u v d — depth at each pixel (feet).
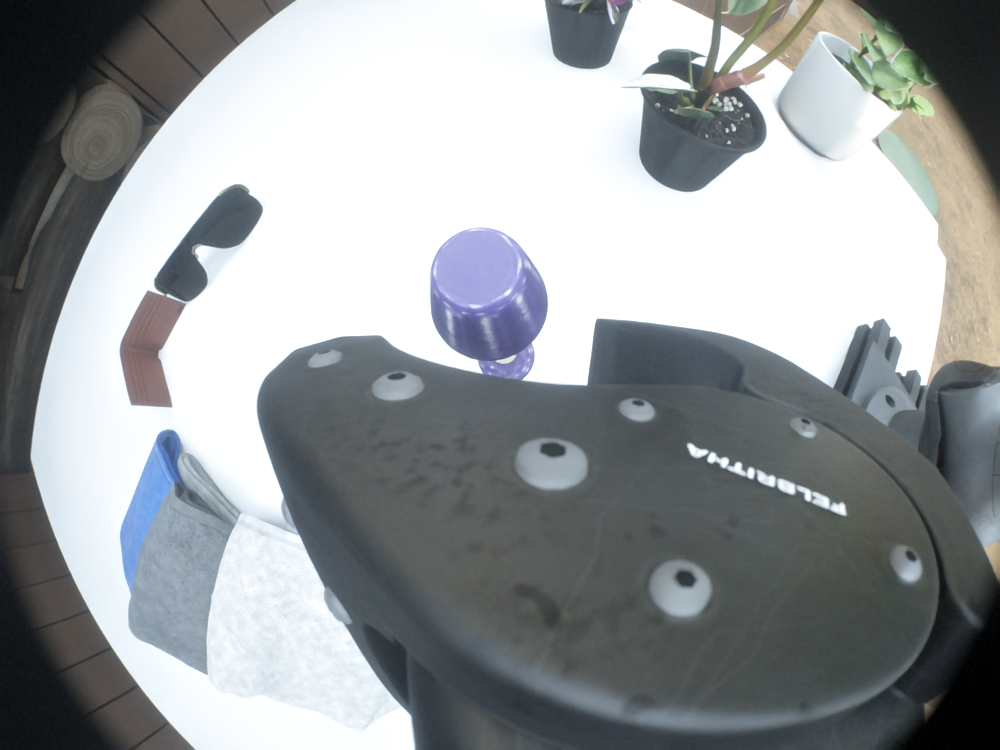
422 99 0.971
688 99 0.612
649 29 0.940
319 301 0.940
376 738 0.840
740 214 0.868
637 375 0.306
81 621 1.283
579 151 0.915
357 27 1.049
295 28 1.102
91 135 0.861
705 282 0.865
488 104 0.950
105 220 1.134
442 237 0.924
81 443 1.034
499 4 0.998
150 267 1.035
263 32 1.137
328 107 1.004
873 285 0.815
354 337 0.269
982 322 2.842
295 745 0.854
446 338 0.439
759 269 0.855
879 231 0.820
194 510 0.731
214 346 0.966
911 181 3.087
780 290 0.846
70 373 1.078
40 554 1.235
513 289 0.345
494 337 0.397
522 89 0.946
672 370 0.266
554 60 0.950
